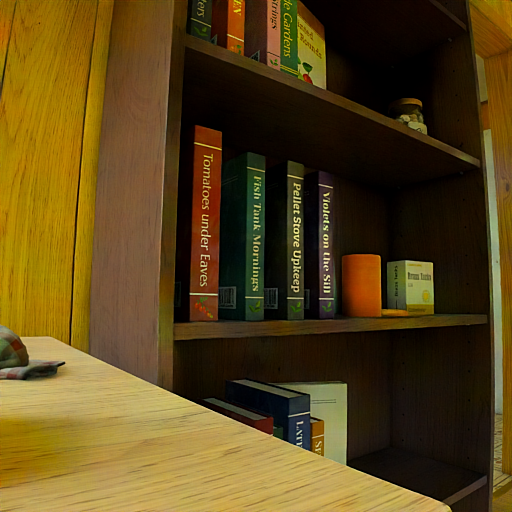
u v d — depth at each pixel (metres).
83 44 0.696
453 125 0.962
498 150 1.962
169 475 0.131
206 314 0.501
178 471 0.135
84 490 0.117
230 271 0.561
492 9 1.741
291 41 0.614
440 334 0.957
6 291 0.604
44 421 0.183
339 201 0.996
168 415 0.204
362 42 1.009
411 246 1.038
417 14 0.891
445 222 0.967
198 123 0.709
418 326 0.714
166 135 0.456
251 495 0.118
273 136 0.764
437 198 0.987
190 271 0.494
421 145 0.788
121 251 0.548
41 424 0.178
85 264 0.677
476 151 0.913
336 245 0.978
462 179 0.937
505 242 1.914
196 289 0.496
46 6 0.661
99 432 0.172
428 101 1.020
